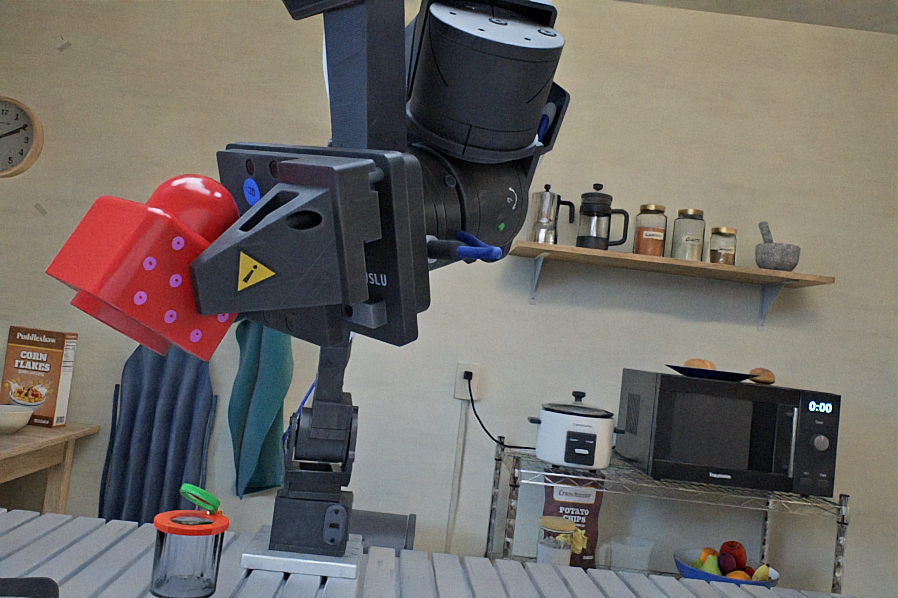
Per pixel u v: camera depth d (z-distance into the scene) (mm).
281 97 2467
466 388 2387
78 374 2405
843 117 2491
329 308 272
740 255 2459
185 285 238
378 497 2397
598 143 2473
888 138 2489
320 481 965
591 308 2442
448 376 2422
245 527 2385
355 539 1048
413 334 273
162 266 231
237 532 2384
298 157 258
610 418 2116
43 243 2428
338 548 961
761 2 2400
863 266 2463
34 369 2234
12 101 2413
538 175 2464
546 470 2309
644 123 2480
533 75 294
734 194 2470
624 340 2437
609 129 2477
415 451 2407
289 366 2305
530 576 1053
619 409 2362
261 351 2299
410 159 274
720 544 2404
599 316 2441
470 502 2400
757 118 2486
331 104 312
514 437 2414
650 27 2499
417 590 919
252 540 987
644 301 2446
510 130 305
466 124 302
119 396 2403
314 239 238
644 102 2484
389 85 303
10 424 2016
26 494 2381
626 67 2490
